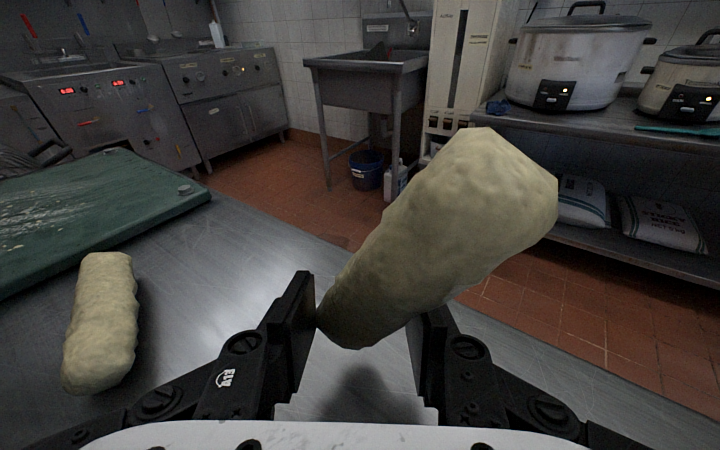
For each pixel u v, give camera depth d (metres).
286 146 2.890
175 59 1.886
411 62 1.315
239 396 0.062
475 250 0.055
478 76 1.320
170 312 0.186
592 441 0.060
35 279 0.207
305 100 2.598
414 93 1.522
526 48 1.148
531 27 1.133
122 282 0.174
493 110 1.178
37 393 0.147
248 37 2.599
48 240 0.231
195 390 0.070
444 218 0.054
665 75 0.994
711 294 1.236
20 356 0.164
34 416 0.138
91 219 0.255
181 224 0.267
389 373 0.149
